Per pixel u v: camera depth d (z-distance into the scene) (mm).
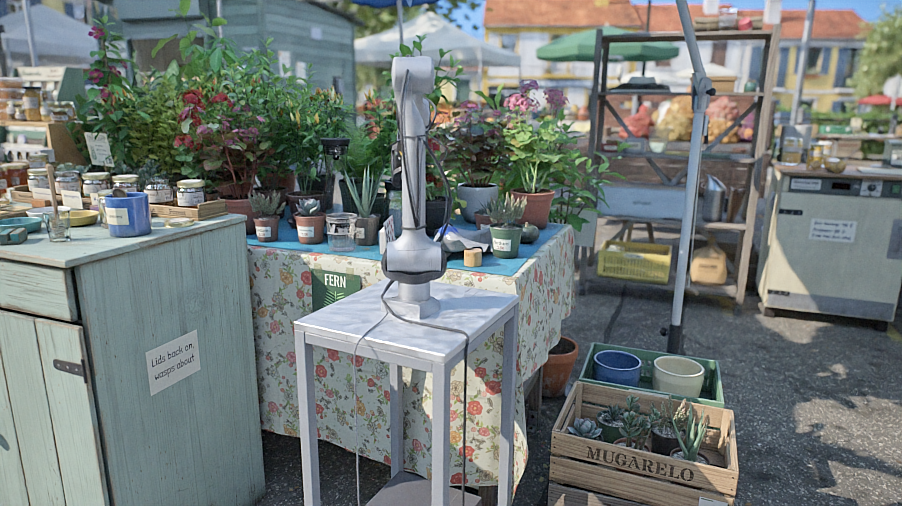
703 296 3610
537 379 2105
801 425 2176
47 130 2398
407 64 1070
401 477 1442
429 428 1488
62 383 1205
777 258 3150
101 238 1272
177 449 1414
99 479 1232
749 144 4812
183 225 1389
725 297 3596
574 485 1468
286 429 1706
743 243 3224
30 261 1137
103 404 1214
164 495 1391
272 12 8260
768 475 1882
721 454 1589
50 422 1251
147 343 1301
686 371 1886
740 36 3097
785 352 2812
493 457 1476
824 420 2212
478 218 1723
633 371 1807
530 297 1504
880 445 2054
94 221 1405
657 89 3237
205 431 1496
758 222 5865
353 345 1068
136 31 8874
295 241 1718
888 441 2079
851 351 2832
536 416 2136
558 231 1897
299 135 1885
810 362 2707
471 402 1450
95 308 1175
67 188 1644
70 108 2552
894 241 2936
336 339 1085
